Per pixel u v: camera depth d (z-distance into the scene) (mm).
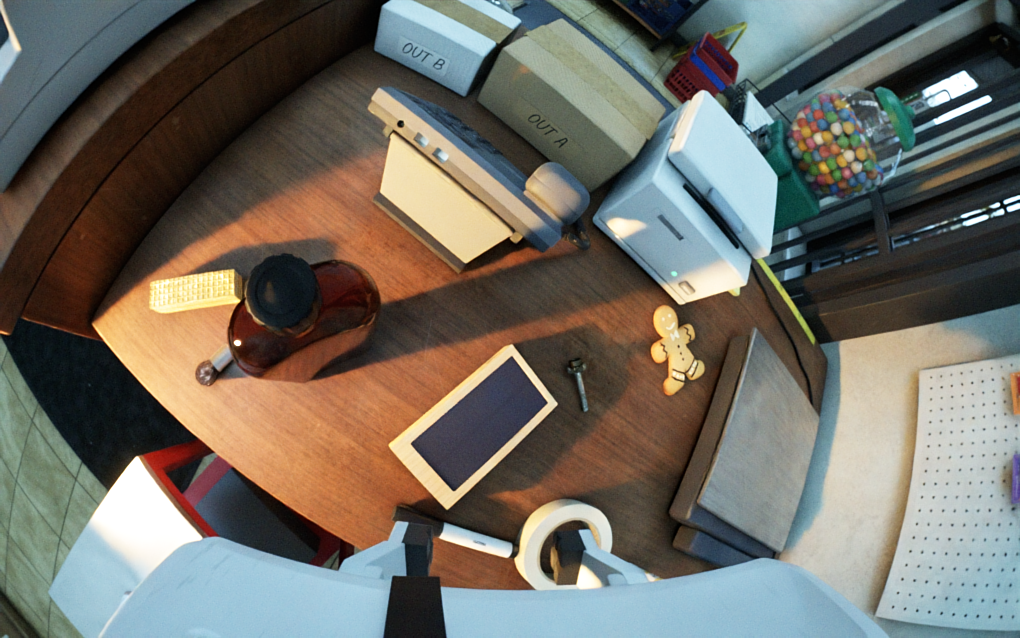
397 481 323
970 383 339
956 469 302
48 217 112
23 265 100
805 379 662
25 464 411
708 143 366
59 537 432
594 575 113
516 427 360
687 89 1923
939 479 327
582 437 410
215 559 68
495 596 82
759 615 66
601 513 376
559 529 380
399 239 363
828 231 770
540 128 416
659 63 2056
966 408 330
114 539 220
